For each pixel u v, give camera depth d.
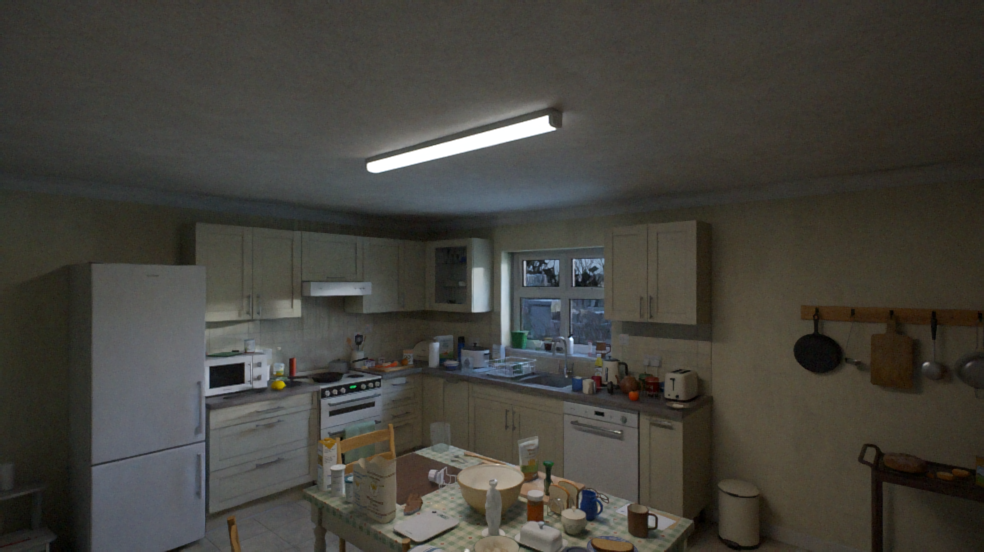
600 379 3.810
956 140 2.318
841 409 3.122
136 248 3.558
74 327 3.144
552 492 2.090
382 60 1.483
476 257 4.807
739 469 3.508
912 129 2.150
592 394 3.659
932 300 2.844
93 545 2.855
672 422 3.234
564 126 2.103
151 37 1.350
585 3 1.180
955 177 2.777
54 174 3.067
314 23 1.273
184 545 3.277
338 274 4.427
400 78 1.612
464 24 1.276
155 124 2.090
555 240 4.519
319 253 4.296
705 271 3.527
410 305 5.055
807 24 1.278
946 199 2.807
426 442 4.800
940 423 2.823
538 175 3.061
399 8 1.202
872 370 2.964
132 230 3.540
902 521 2.932
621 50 1.418
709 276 3.594
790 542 3.291
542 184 3.340
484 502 2.009
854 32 1.319
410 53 1.437
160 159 2.683
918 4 1.189
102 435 2.884
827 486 3.170
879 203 3.000
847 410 3.102
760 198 3.414
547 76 1.595
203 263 3.594
